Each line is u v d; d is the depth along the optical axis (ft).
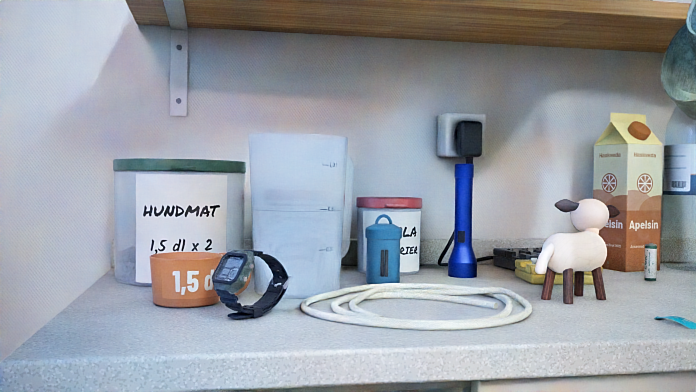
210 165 2.679
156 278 2.227
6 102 3.155
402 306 2.299
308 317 2.090
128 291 2.535
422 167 3.529
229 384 1.637
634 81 3.742
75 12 3.203
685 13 3.003
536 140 3.643
